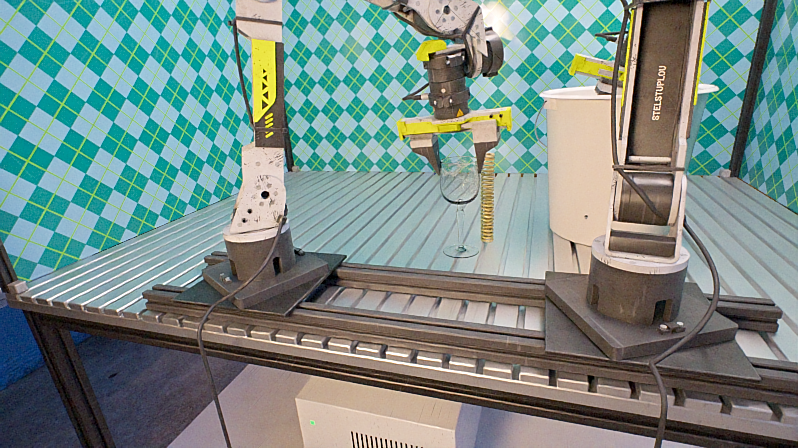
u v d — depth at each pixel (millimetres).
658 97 460
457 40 658
